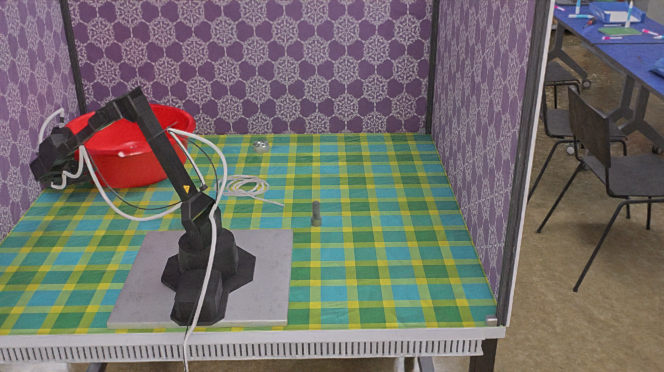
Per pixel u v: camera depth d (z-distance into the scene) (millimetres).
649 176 3010
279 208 1827
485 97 1521
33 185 1865
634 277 3079
